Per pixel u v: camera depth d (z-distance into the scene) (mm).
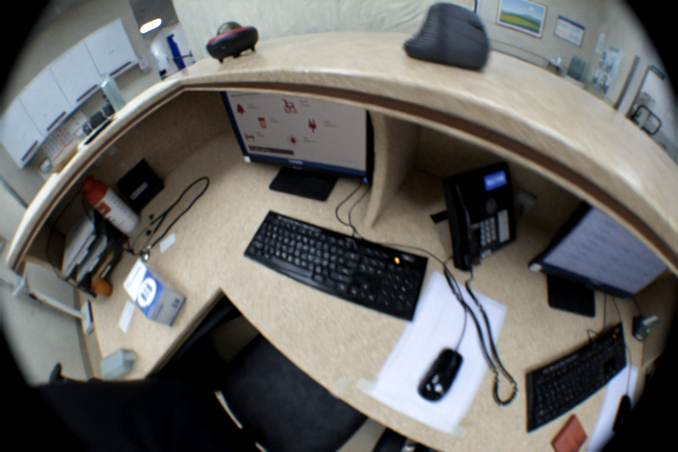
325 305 429
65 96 825
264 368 574
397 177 530
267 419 457
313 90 243
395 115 203
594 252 220
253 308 434
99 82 1127
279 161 622
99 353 840
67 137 1135
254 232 569
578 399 144
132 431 139
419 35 194
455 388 281
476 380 280
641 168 70
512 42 1788
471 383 279
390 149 397
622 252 171
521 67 237
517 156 145
